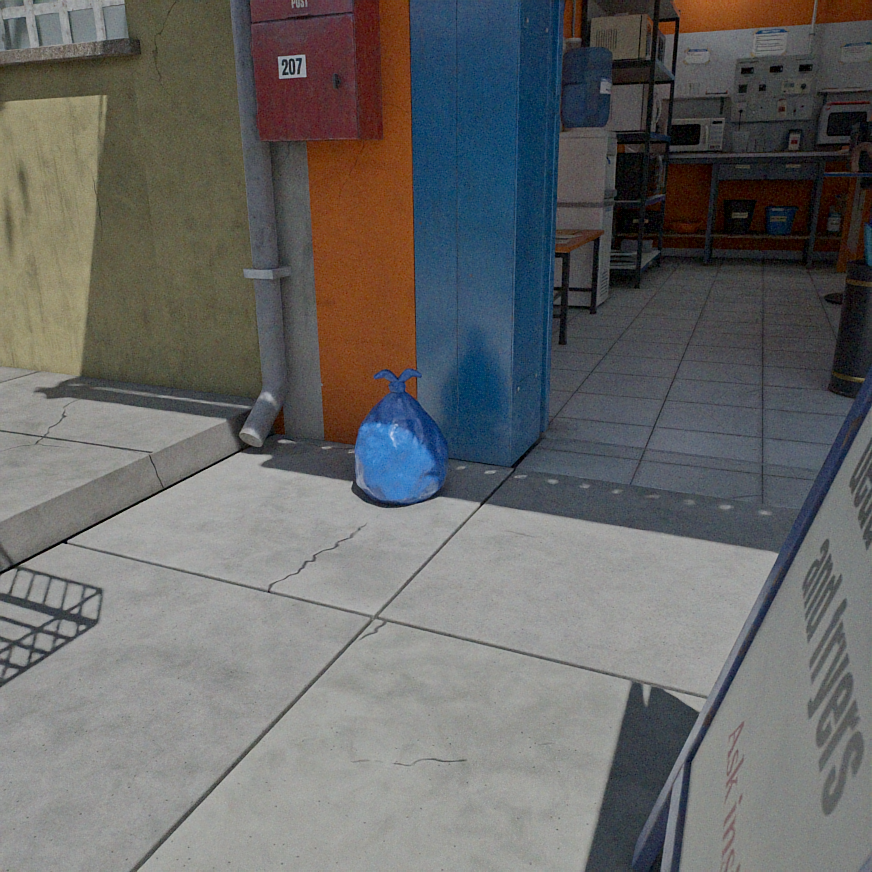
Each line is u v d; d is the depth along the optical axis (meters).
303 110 1.965
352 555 1.701
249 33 2.022
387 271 2.159
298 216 2.220
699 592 1.535
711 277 5.731
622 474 2.122
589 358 3.395
